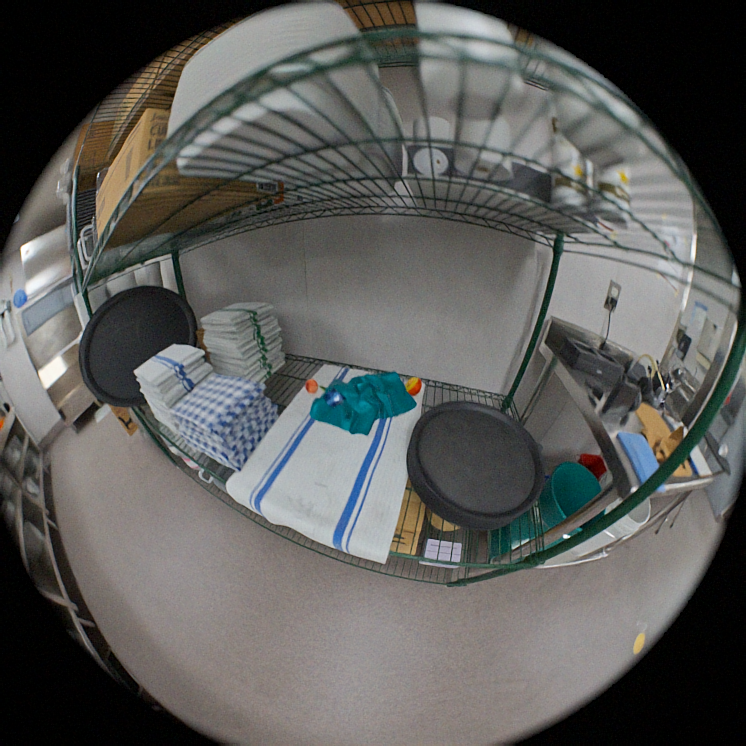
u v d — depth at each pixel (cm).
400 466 49.7
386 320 78.3
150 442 115.6
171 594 41.9
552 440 82.5
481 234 50.8
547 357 55.5
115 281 51.4
